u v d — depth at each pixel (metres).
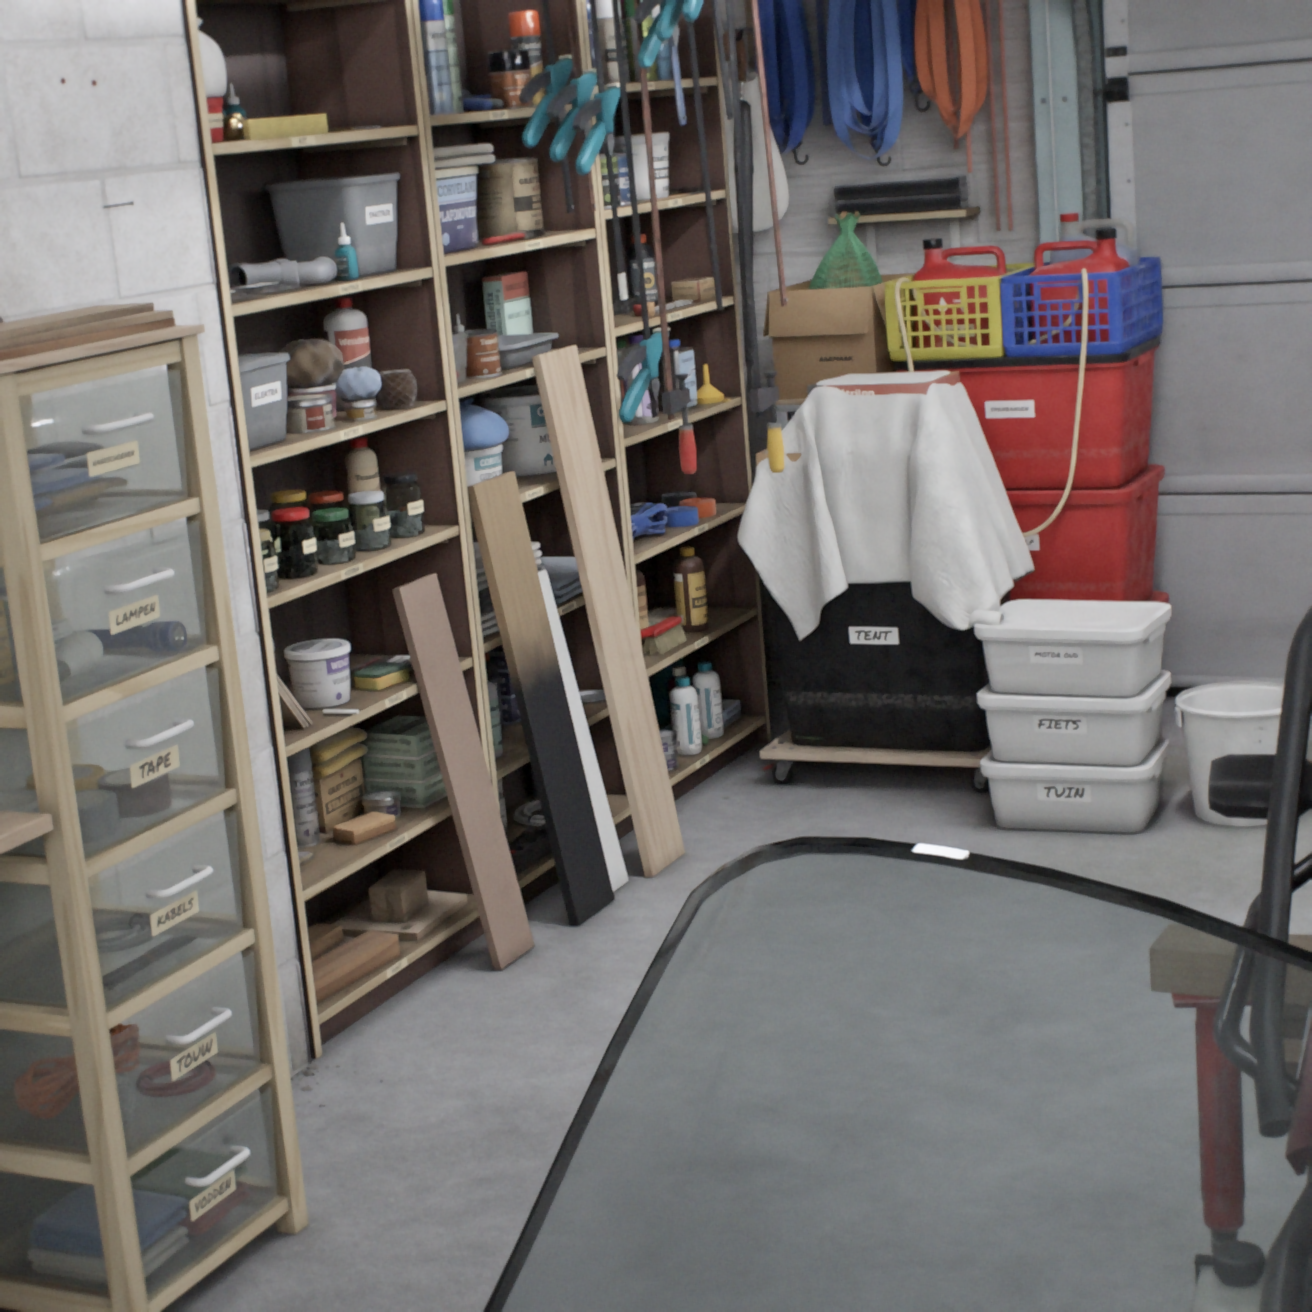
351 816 4.783
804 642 5.762
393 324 4.778
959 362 5.820
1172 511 6.249
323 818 4.699
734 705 6.213
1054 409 5.771
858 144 6.429
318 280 4.426
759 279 6.643
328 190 4.532
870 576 5.617
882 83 6.251
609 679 5.191
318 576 4.402
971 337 5.899
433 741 4.711
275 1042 3.649
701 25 5.875
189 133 3.997
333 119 4.726
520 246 5.026
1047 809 5.333
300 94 4.744
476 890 4.752
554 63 4.631
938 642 5.620
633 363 4.622
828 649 5.742
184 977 3.451
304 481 4.833
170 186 3.955
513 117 4.987
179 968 3.455
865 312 5.929
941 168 6.350
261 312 4.687
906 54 6.249
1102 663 5.195
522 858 5.133
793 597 5.716
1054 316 5.806
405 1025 4.532
